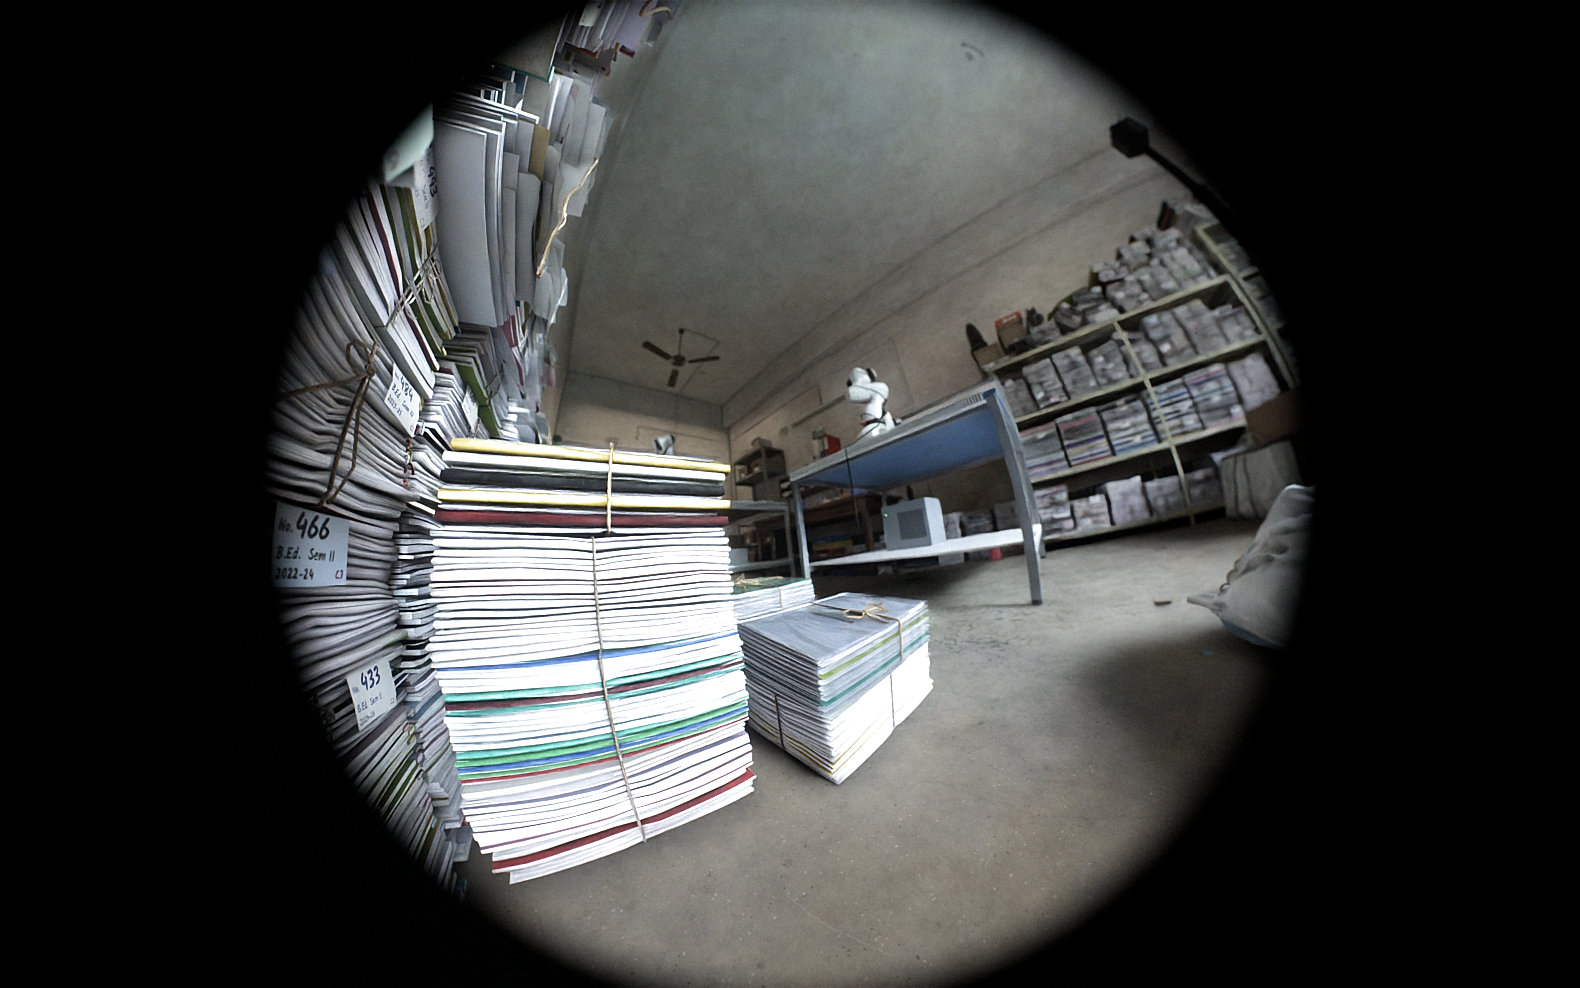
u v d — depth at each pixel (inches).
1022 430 78.96
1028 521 29.97
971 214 79.60
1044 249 66.60
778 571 135.42
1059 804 4.94
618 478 10.49
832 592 71.67
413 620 4.98
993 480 88.77
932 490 107.26
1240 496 18.98
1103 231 48.09
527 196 4.61
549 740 5.89
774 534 155.13
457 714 4.38
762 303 133.85
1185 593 13.32
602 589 8.80
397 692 3.27
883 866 5.13
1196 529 27.70
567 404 148.55
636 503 10.23
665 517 11.04
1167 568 20.20
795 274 116.97
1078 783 5.34
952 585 52.88
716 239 92.98
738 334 155.47
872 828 6.95
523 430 16.56
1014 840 4.45
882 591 62.14
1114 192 39.33
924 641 18.04
